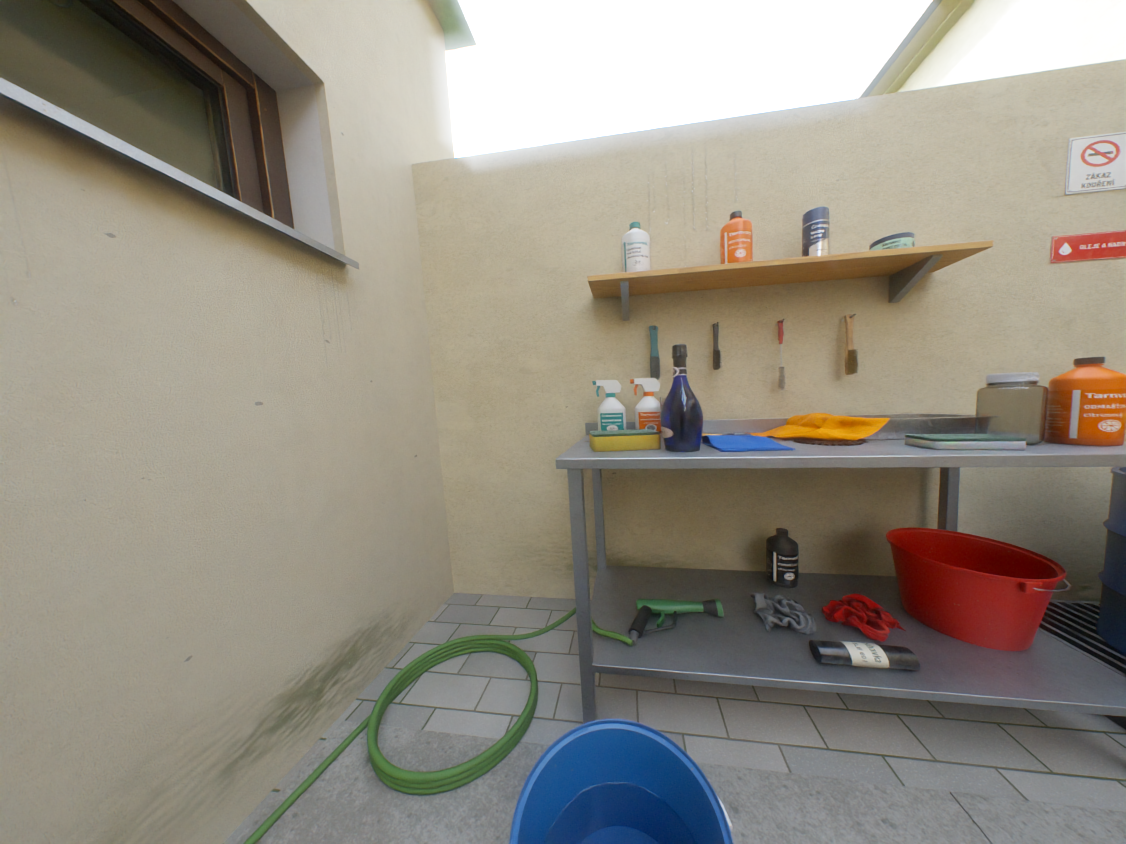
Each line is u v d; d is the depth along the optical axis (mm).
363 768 693
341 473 851
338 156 885
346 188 906
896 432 797
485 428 1258
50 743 417
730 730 751
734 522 1165
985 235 979
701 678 708
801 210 1038
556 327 1182
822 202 1028
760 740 727
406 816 609
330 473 820
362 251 952
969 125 957
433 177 1188
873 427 776
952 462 582
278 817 608
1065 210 947
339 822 603
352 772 686
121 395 488
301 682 728
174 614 534
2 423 395
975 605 741
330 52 874
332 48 881
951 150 969
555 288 1168
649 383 1017
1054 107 927
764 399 1110
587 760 566
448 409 1271
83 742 442
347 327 890
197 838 549
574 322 1171
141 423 507
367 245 972
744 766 676
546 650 1014
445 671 945
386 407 1019
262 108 833
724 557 1182
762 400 1111
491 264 1191
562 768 544
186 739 541
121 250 494
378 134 1037
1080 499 1013
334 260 859
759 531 1156
